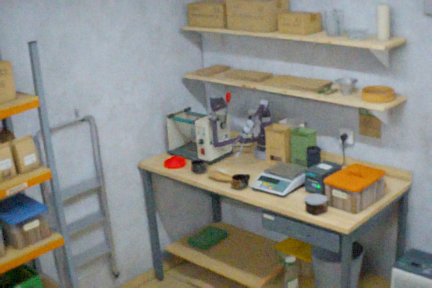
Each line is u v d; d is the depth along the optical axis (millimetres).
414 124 3391
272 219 3420
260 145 4000
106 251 3998
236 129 4392
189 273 4484
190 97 4406
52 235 3262
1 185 2961
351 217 3161
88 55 3724
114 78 3899
